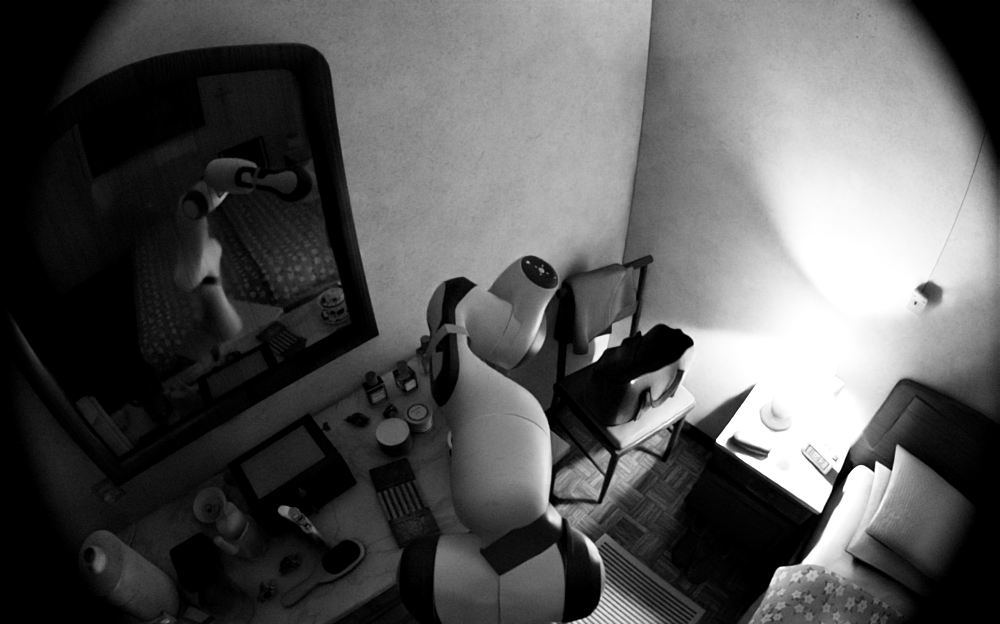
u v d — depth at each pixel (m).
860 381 1.260
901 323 1.063
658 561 1.592
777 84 1.077
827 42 0.878
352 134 0.847
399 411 1.134
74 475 0.631
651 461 1.974
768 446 1.319
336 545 0.842
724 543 1.607
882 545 0.914
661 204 1.643
